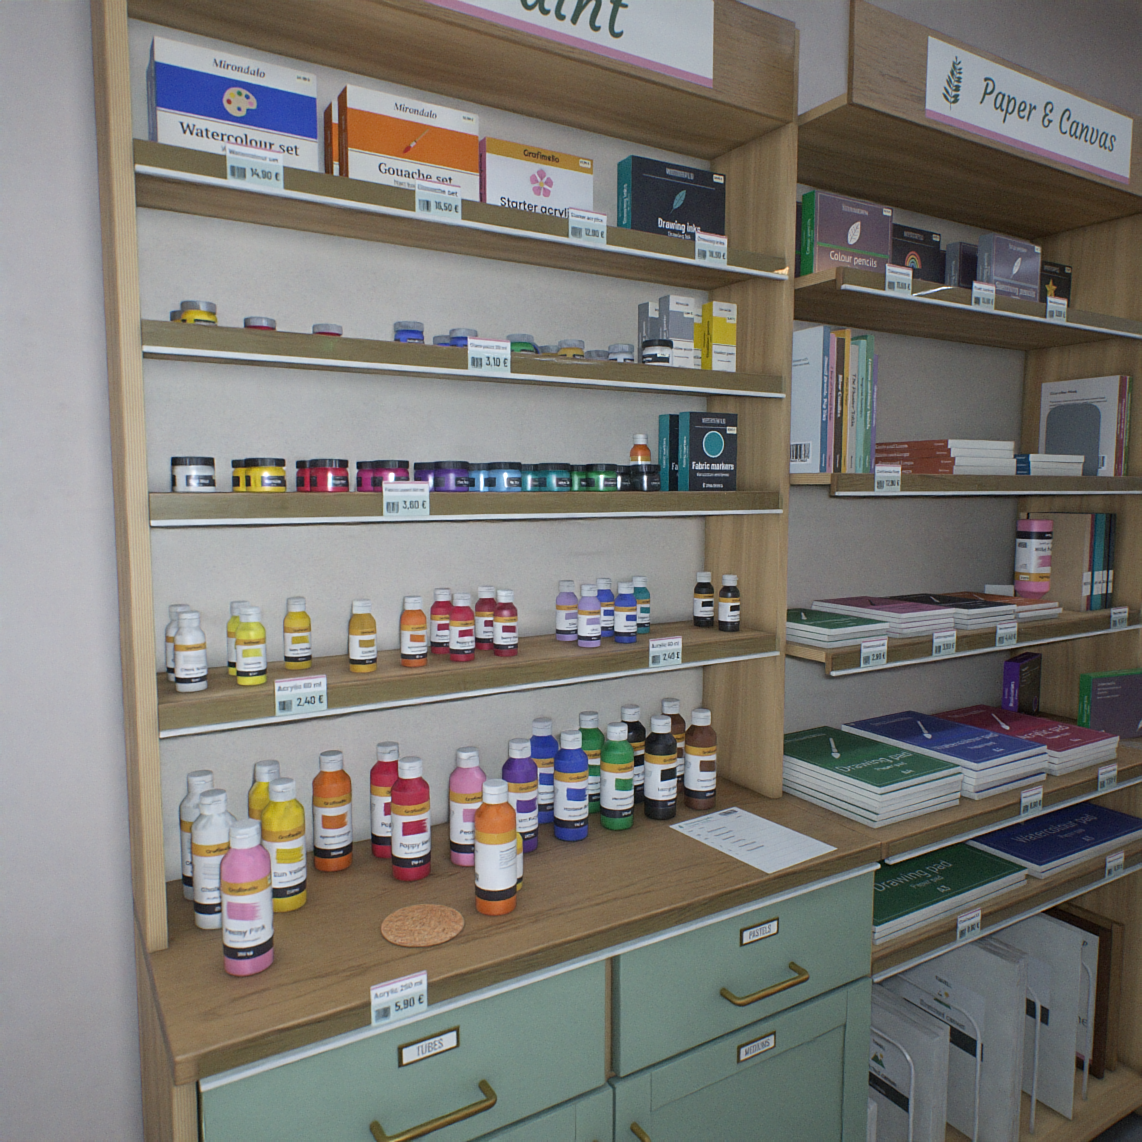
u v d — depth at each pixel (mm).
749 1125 1241
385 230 1223
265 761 1203
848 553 1847
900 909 1473
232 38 1149
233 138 1056
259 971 974
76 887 1152
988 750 1585
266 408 1220
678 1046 1160
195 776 1141
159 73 1010
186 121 1029
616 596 1550
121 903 1181
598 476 1342
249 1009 908
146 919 1012
